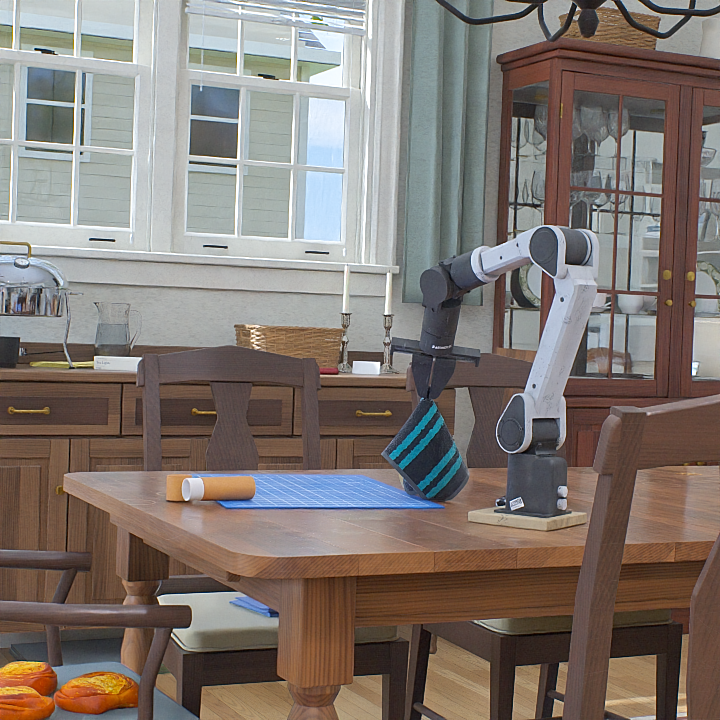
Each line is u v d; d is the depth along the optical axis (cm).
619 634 311.6
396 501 241.0
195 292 484.4
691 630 166.8
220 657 275.6
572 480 289.1
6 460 409.2
